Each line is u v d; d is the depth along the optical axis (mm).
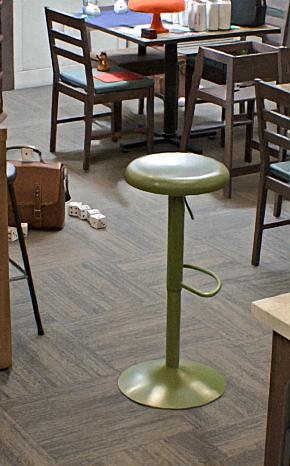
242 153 7107
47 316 4930
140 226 5930
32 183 5772
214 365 4538
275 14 9068
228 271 5407
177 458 3906
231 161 6296
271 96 5088
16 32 8353
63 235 5800
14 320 4888
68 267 5425
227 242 5743
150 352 4635
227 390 4352
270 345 4704
